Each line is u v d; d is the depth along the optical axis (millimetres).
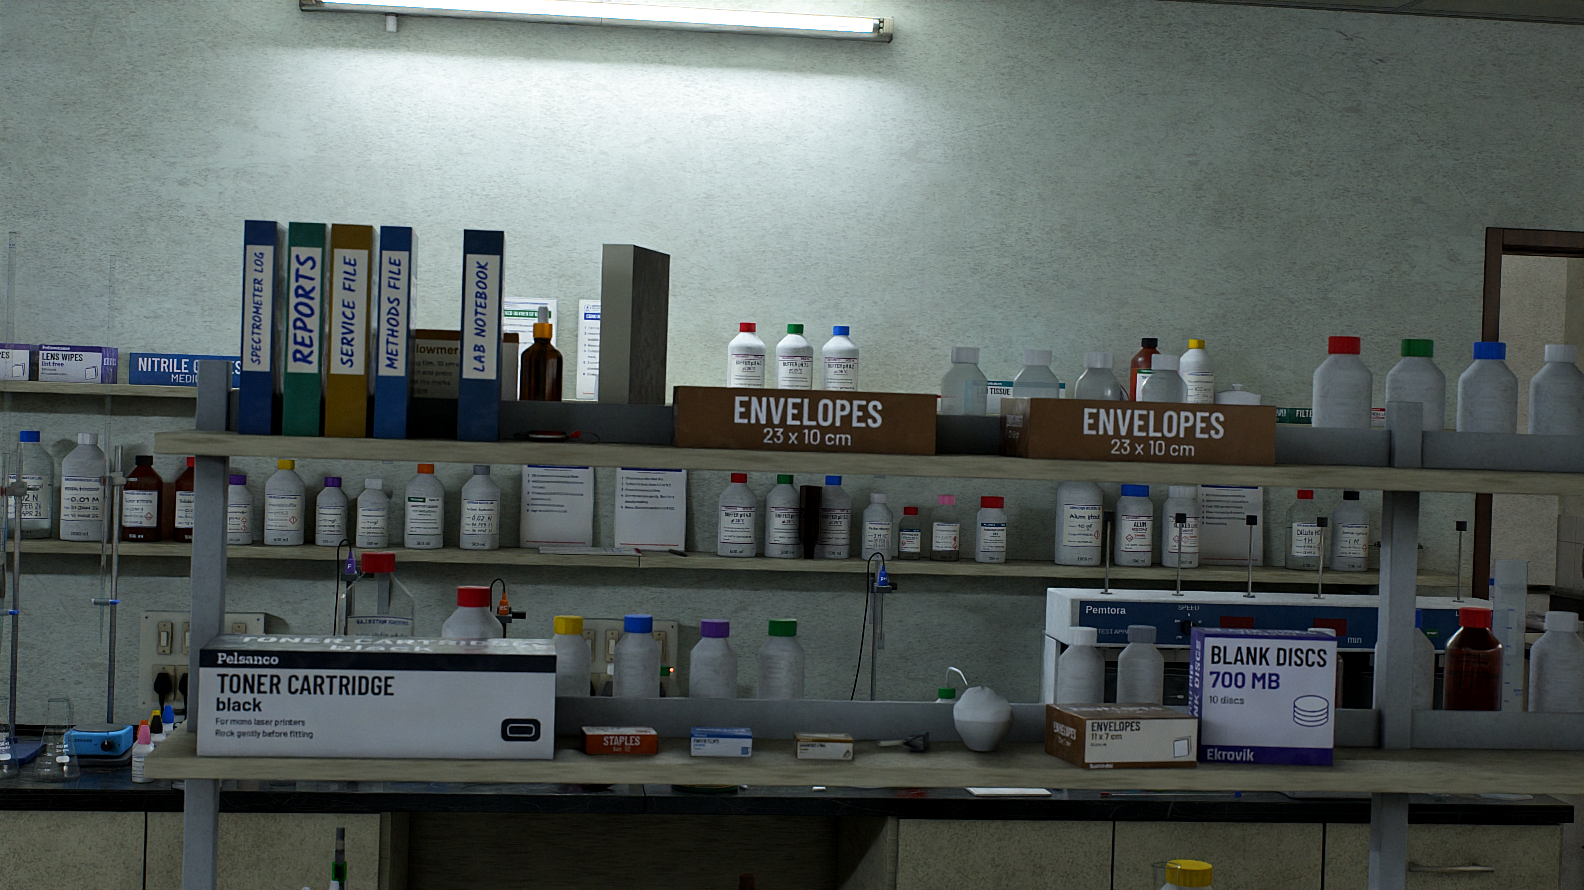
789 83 4580
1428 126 4758
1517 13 4699
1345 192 4737
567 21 4483
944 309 4630
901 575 4628
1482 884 4086
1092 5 4660
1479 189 4776
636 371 2190
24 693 4406
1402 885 2248
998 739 2123
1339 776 2087
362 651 1980
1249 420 2084
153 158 4420
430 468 4385
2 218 4385
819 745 2058
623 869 4544
